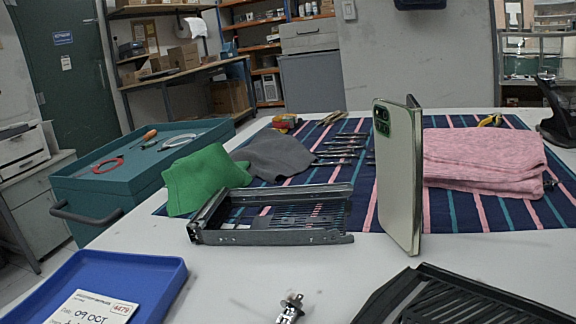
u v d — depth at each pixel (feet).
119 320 0.872
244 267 1.140
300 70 7.295
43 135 5.836
